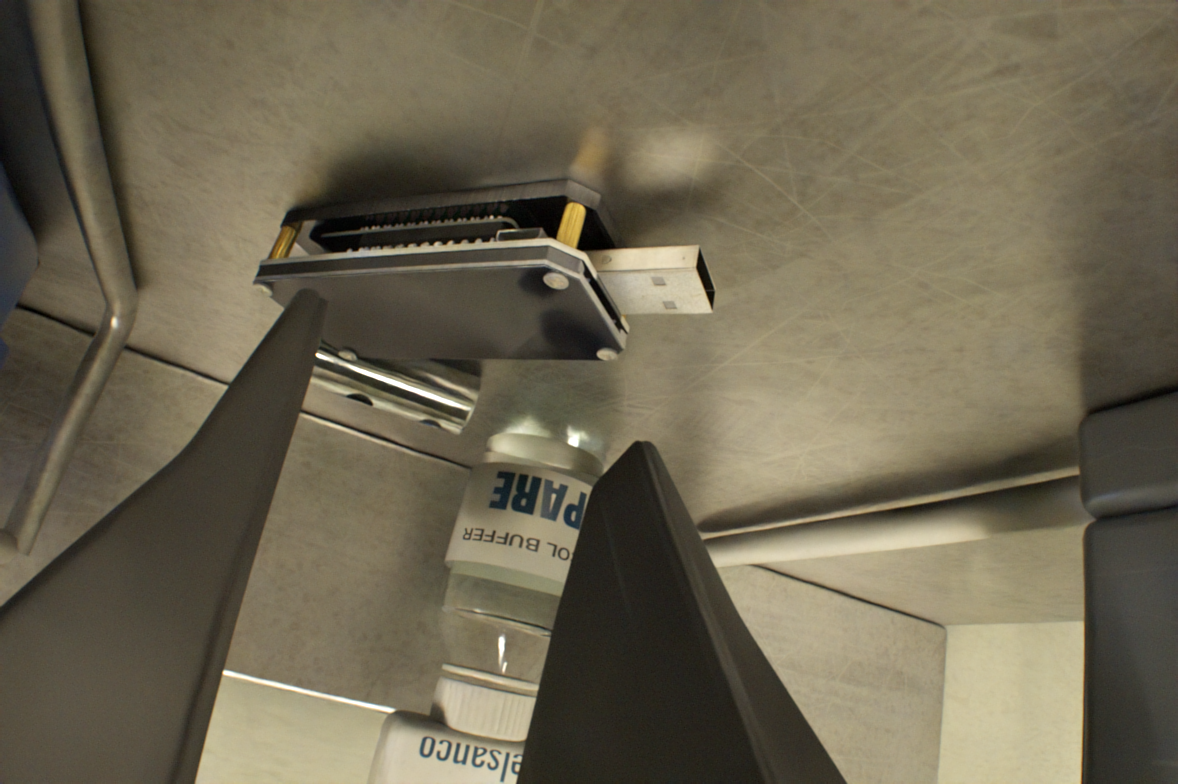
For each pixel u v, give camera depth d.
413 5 0.079
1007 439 0.152
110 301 0.162
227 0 0.082
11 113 0.110
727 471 0.208
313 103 0.098
